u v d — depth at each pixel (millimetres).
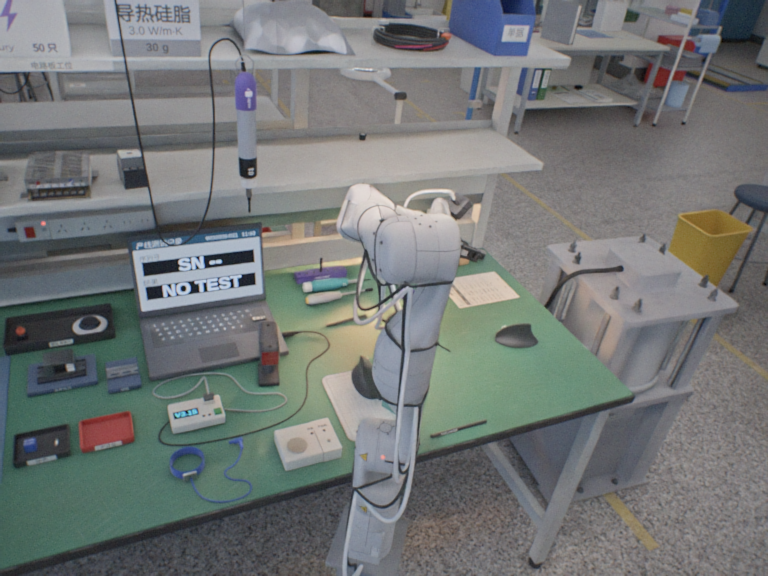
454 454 2397
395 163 1590
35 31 1081
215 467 1262
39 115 1609
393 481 1127
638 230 4189
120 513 1154
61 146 1444
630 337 1830
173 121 1671
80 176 1263
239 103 1076
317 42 1301
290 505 2133
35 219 1457
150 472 1236
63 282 1611
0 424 1293
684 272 2035
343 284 1825
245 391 1444
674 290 1933
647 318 1787
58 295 1625
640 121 6260
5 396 1357
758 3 10260
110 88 4050
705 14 5737
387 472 1065
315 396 1458
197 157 1494
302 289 1814
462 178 1921
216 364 1489
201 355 1508
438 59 1399
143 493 1194
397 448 858
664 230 4230
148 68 1170
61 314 1584
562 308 2107
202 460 1248
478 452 2418
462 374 1576
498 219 4109
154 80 5750
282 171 1478
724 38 10445
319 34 1302
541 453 2265
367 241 880
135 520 1145
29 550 1077
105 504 1166
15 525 1113
